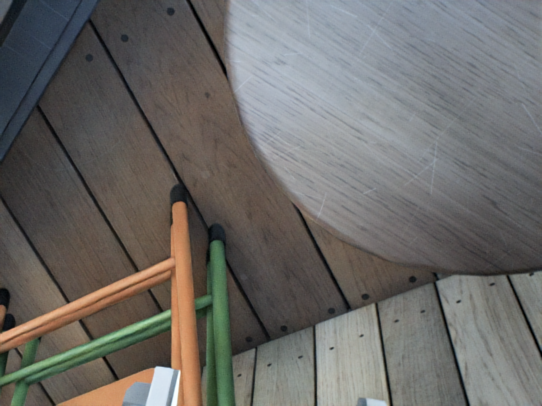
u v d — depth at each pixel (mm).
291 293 1437
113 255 1473
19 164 1433
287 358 1400
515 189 552
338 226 586
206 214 1404
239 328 1487
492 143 543
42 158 1419
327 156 567
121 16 1289
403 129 551
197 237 1425
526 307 1185
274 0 530
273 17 534
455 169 555
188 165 1373
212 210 1399
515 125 536
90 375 1596
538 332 1128
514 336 1148
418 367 1200
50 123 1389
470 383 1114
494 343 1157
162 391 240
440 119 543
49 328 1380
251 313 1469
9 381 1407
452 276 1348
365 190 572
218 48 1280
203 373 1503
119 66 1323
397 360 1239
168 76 1315
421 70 533
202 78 1305
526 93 526
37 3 1155
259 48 544
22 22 1171
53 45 1176
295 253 1403
